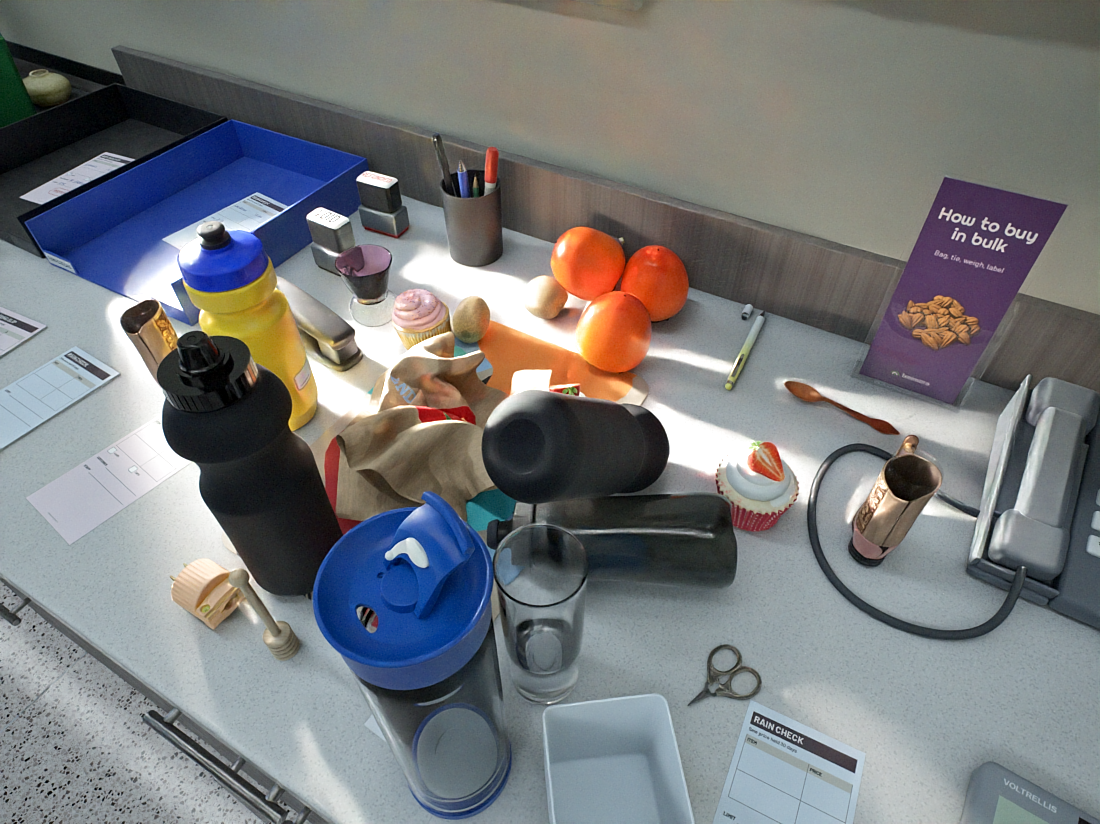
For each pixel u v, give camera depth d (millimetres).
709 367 738
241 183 1002
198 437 407
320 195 886
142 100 1105
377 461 544
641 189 799
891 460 519
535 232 903
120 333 777
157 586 559
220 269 538
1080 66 557
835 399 705
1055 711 491
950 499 606
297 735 480
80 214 878
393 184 867
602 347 688
